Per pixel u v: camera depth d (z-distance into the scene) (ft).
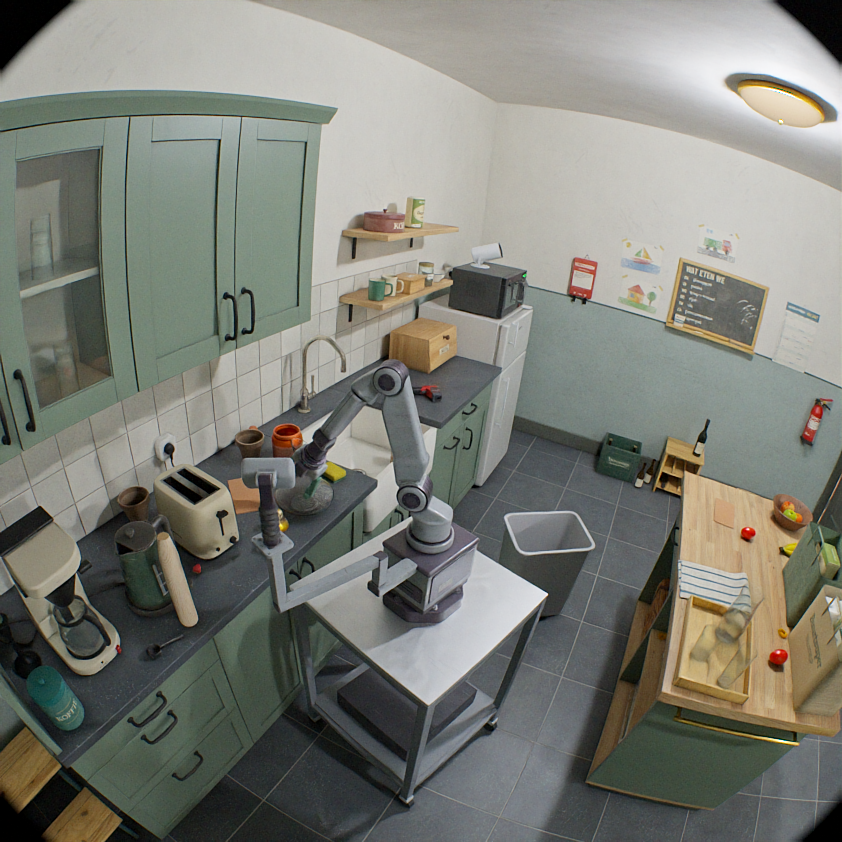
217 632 3.862
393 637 4.111
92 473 4.359
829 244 8.012
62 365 3.703
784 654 3.659
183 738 3.854
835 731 2.846
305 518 5.236
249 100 3.308
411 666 3.852
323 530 5.139
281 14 4.198
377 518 6.470
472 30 4.936
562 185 10.704
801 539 4.711
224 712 4.413
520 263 12.036
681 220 9.734
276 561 2.890
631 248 10.595
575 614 8.128
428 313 10.001
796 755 4.957
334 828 4.522
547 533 8.149
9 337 2.320
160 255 3.335
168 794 3.696
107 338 3.124
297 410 7.338
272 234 4.404
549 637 7.654
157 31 3.023
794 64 2.757
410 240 9.057
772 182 8.188
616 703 6.076
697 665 3.832
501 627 4.304
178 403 5.292
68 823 2.994
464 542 4.253
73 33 2.263
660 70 4.862
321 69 5.264
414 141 7.947
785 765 4.852
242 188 3.802
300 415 7.212
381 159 7.300
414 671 3.809
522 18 4.183
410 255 9.248
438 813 4.861
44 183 2.839
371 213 6.970
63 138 2.113
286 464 2.741
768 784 4.633
